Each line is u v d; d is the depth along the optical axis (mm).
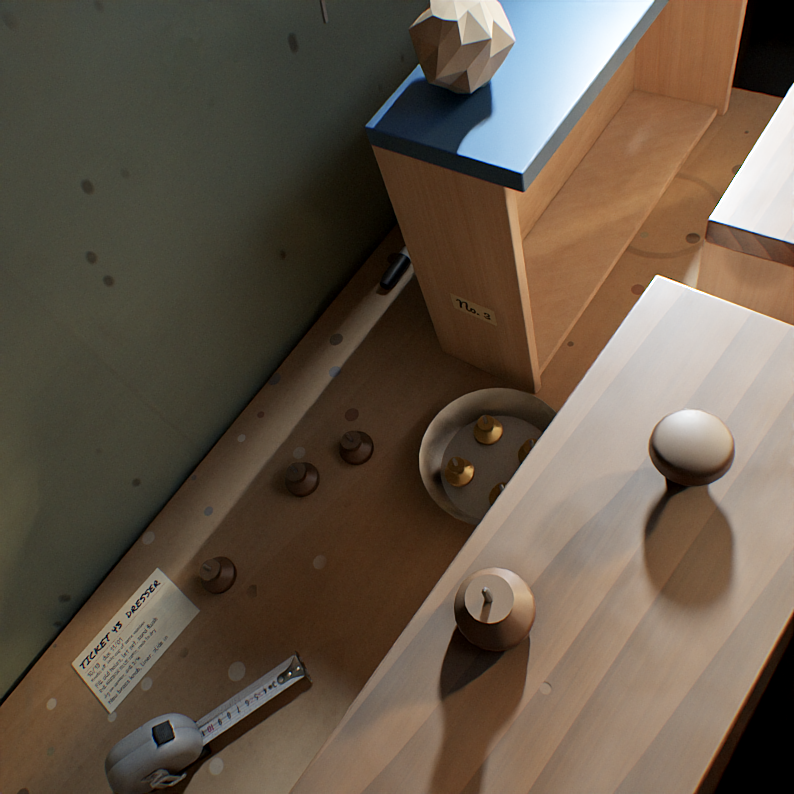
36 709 727
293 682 657
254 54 666
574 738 310
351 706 340
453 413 742
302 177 785
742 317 387
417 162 542
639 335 397
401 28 808
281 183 764
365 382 819
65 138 560
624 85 893
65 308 624
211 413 834
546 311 789
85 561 775
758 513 335
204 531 778
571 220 843
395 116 540
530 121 500
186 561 766
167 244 680
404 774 320
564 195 864
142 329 700
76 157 573
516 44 545
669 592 329
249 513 775
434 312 741
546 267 819
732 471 348
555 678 323
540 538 356
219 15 620
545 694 321
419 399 790
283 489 778
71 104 552
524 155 486
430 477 715
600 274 795
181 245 694
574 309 781
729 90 850
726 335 384
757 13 1822
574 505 360
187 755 623
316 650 683
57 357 638
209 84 641
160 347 729
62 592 768
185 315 737
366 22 761
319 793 325
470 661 336
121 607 759
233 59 650
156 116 614
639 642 322
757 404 361
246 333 822
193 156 661
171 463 816
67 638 757
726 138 859
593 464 368
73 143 566
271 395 845
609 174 862
